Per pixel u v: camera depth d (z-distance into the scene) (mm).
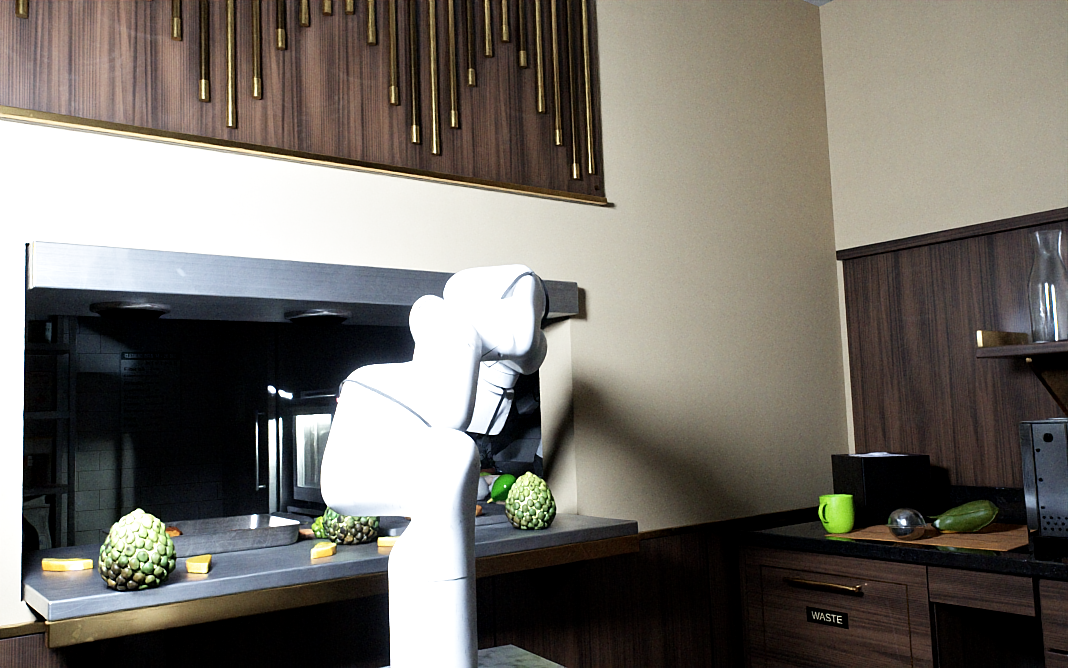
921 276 2469
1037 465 1752
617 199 2205
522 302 1237
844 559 2038
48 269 1405
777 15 2665
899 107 2576
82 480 4620
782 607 2168
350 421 1026
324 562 1473
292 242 1692
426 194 1878
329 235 1738
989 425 2312
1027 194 2290
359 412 1047
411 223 1850
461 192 1931
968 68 2420
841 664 2037
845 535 2091
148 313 1617
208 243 1598
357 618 1685
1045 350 1982
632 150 2251
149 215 1542
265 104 1666
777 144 2607
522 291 1267
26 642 1364
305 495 4337
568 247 2096
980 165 2388
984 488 2306
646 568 2130
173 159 1575
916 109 2535
